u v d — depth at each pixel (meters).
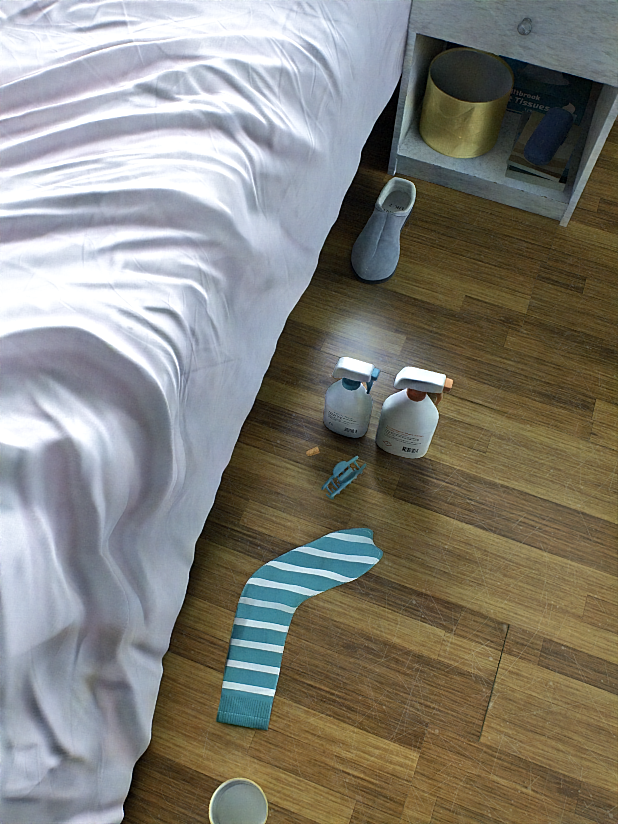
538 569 1.297
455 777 1.138
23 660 0.752
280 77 1.115
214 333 1.026
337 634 1.238
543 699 1.195
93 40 1.118
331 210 1.353
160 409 0.878
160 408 0.878
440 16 1.346
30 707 0.780
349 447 1.400
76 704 0.858
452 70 1.673
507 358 1.501
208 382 1.052
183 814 1.106
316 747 1.155
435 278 1.592
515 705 1.190
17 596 0.752
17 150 0.977
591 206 1.702
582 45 1.294
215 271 1.007
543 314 1.555
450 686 1.202
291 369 1.477
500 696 1.196
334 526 1.326
